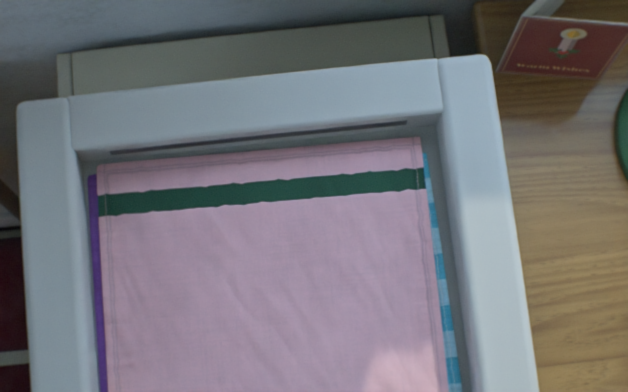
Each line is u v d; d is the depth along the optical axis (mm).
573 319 1036
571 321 1036
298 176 909
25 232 868
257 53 1127
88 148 886
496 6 1105
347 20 1164
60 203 872
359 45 1128
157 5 1076
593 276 1045
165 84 1120
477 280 858
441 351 877
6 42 1120
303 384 872
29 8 1048
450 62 897
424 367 875
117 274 892
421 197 905
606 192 1063
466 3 1150
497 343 847
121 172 911
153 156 919
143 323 883
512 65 1069
